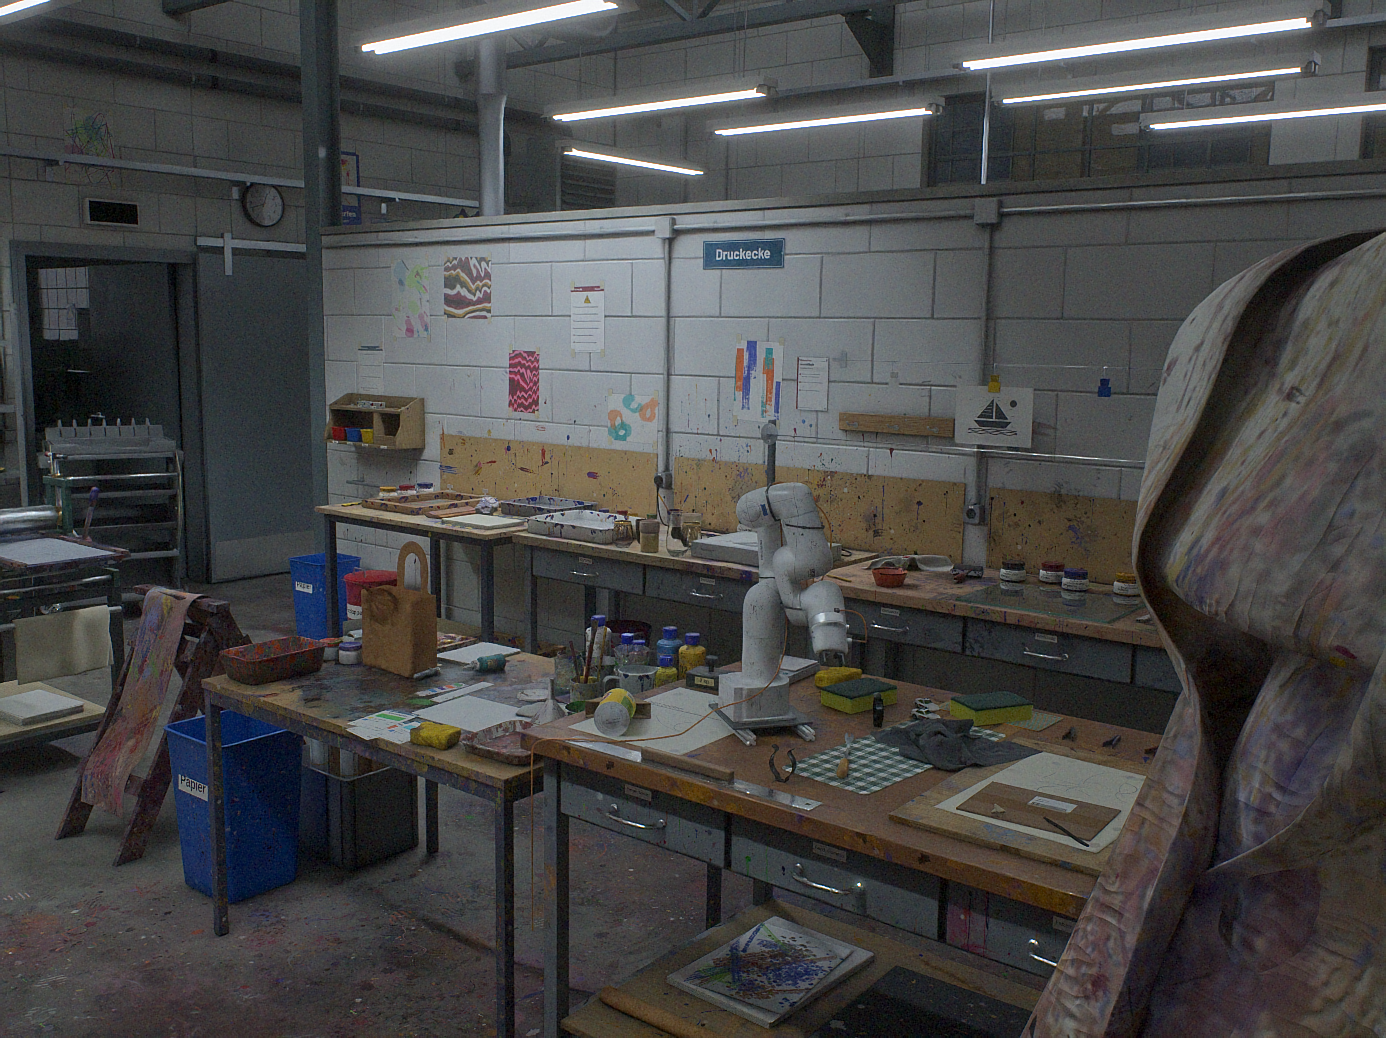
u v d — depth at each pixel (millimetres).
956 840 2152
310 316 7195
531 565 5400
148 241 7952
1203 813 472
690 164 9747
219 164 8268
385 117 9130
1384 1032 412
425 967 3436
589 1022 2787
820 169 9844
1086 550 4490
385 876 4002
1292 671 468
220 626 4242
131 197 7840
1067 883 1989
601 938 3614
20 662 4601
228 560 8513
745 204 5242
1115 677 3849
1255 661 524
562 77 10558
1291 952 434
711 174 10498
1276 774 450
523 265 6096
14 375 7025
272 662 3463
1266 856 435
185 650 4221
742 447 5393
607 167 10177
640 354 5694
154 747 5188
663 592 4948
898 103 7045
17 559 4595
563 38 6765
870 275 4923
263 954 3494
